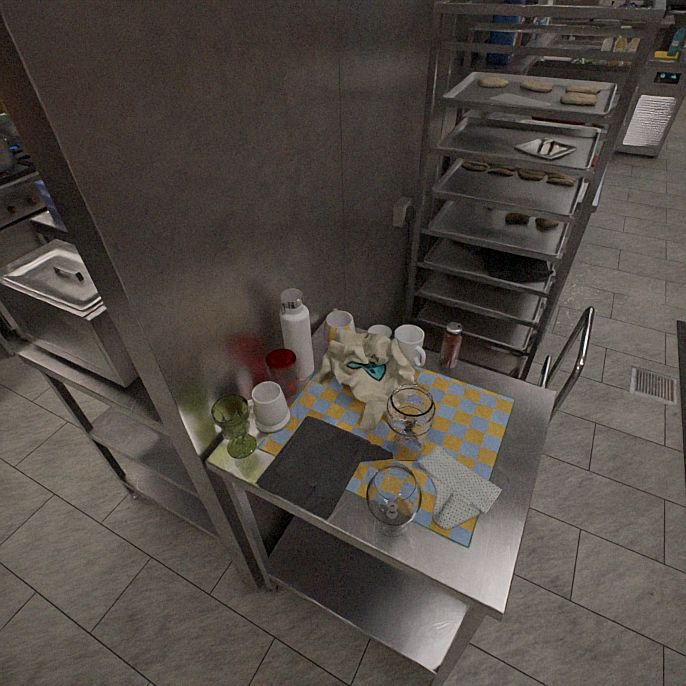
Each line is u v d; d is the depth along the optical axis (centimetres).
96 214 63.9
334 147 117.7
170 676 149.2
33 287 114.1
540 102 152.9
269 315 114.4
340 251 140.7
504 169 189.2
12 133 266.9
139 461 153.0
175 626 160.0
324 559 156.3
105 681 148.7
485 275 193.2
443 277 221.6
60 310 109.5
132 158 66.2
